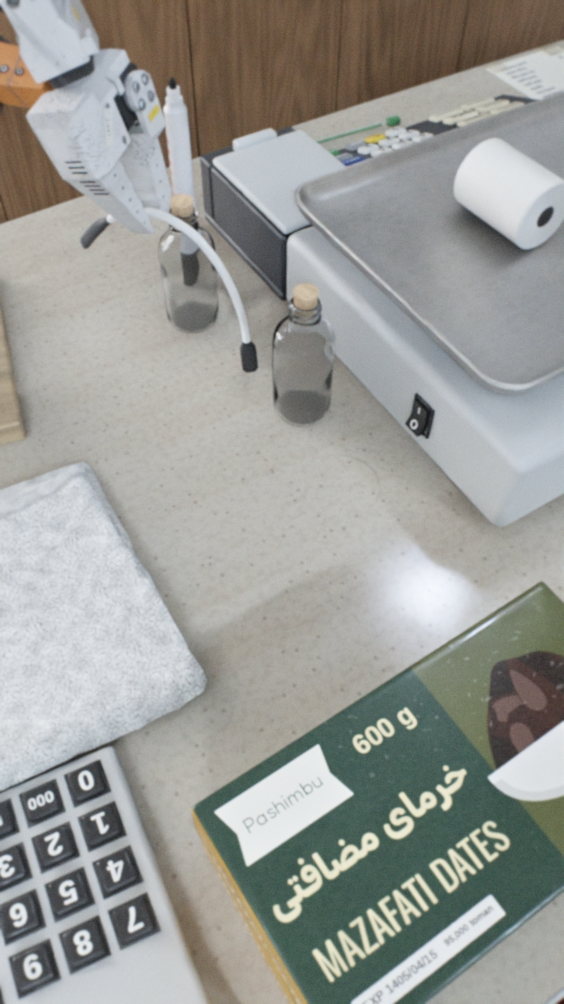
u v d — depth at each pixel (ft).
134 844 1.250
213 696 1.446
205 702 1.440
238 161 2.008
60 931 1.175
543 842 1.016
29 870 1.228
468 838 1.020
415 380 1.622
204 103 5.799
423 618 1.533
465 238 1.742
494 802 1.046
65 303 2.063
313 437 1.795
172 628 1.462
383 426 1.813
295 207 1.893
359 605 1.551
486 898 0.978
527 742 1.092
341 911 0.972
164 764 1.375
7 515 1.621
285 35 5.747
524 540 1.633
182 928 1.227
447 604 1.550
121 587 1.514
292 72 5.995
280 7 5.573
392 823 1.032
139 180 1.647
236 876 0.997
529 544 1.628
